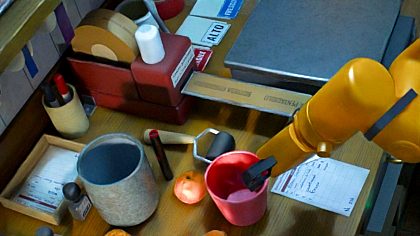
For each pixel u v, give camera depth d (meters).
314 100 0.867
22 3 0.919
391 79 0.818
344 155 1.224
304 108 0.893
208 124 1.331
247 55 1.335
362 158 1.212
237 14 1.542
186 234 1.167
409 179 2.108
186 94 1.328
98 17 1.279
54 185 1.283
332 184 1.184
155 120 1.362
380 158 1.205
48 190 1.277
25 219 1.247
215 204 1.200
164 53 1.258
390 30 1.321
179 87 1.288
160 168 1.276
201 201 1.209
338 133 0.852
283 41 1.345
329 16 1.373
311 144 0.893
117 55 1.303
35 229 1.227
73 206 1.191
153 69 1.245
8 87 1.269
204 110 1.358
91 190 1.107
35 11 0.904
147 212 1.170
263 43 1.350
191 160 1.277
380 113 0.798
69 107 1.305
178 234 1.170
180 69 1.276
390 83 0.812
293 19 1.384
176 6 1.560
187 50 1.287
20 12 0.905
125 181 1.089
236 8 1.551
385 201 1.489
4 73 1.251
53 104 1.315
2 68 0.866
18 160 1.326
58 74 1.291
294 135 0.908
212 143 1.254
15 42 0.879
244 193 1.196
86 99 1.410
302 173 1.212
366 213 1.248
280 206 1.174
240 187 1.201
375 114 0.800
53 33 1.363
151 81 1.266
